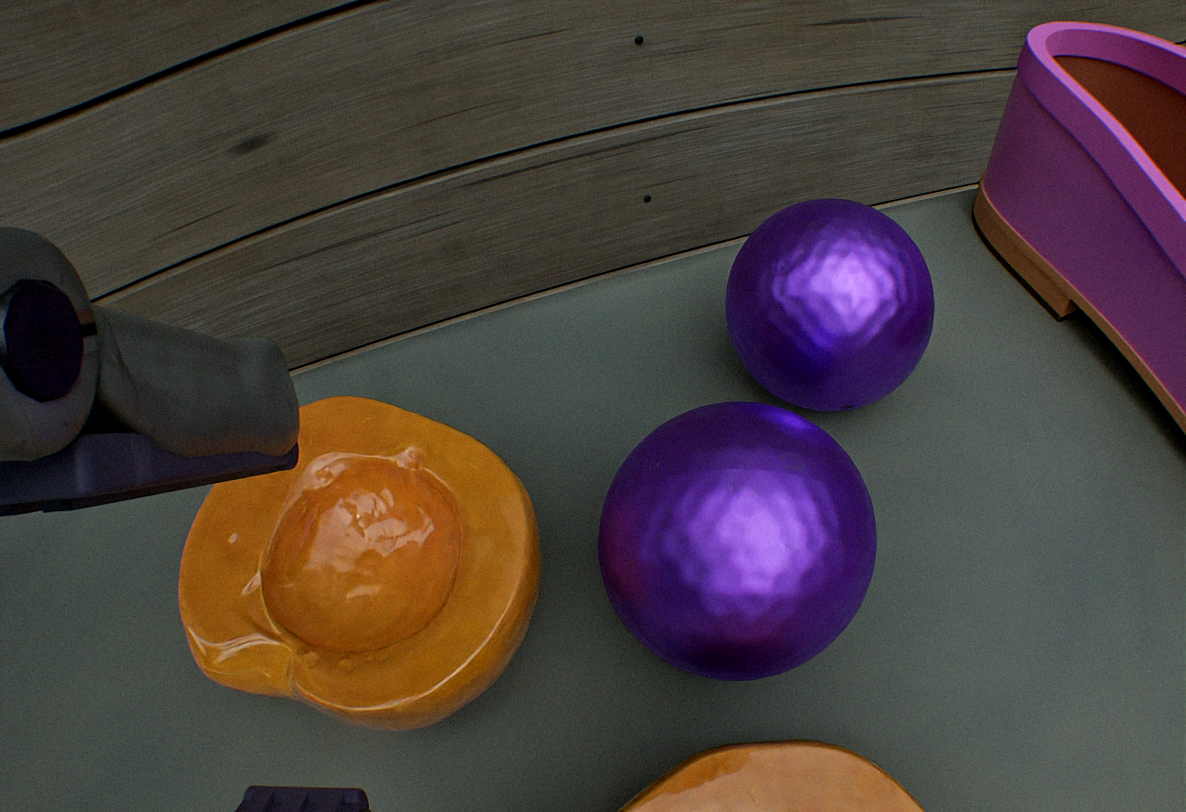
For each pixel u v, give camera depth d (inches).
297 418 2.49
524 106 15.15
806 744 3.00
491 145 15.68
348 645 3.82
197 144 12.89
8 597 4.98
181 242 14.49
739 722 4.07
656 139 16.96
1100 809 3.34
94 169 12.21
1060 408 5.30
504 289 19.23
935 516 4.83
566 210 17.84
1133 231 4.71
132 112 11.71
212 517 4.13
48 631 4.75
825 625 3.31
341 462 4.39
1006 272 6.43
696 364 5.99
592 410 5.78
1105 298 5.23
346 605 4.14
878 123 18.53
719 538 3.21
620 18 14.09
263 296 16.58
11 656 4.61
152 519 5.44
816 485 3.32
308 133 13.80
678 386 5.85
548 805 3.84
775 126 17.68
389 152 14.91
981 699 3.91
